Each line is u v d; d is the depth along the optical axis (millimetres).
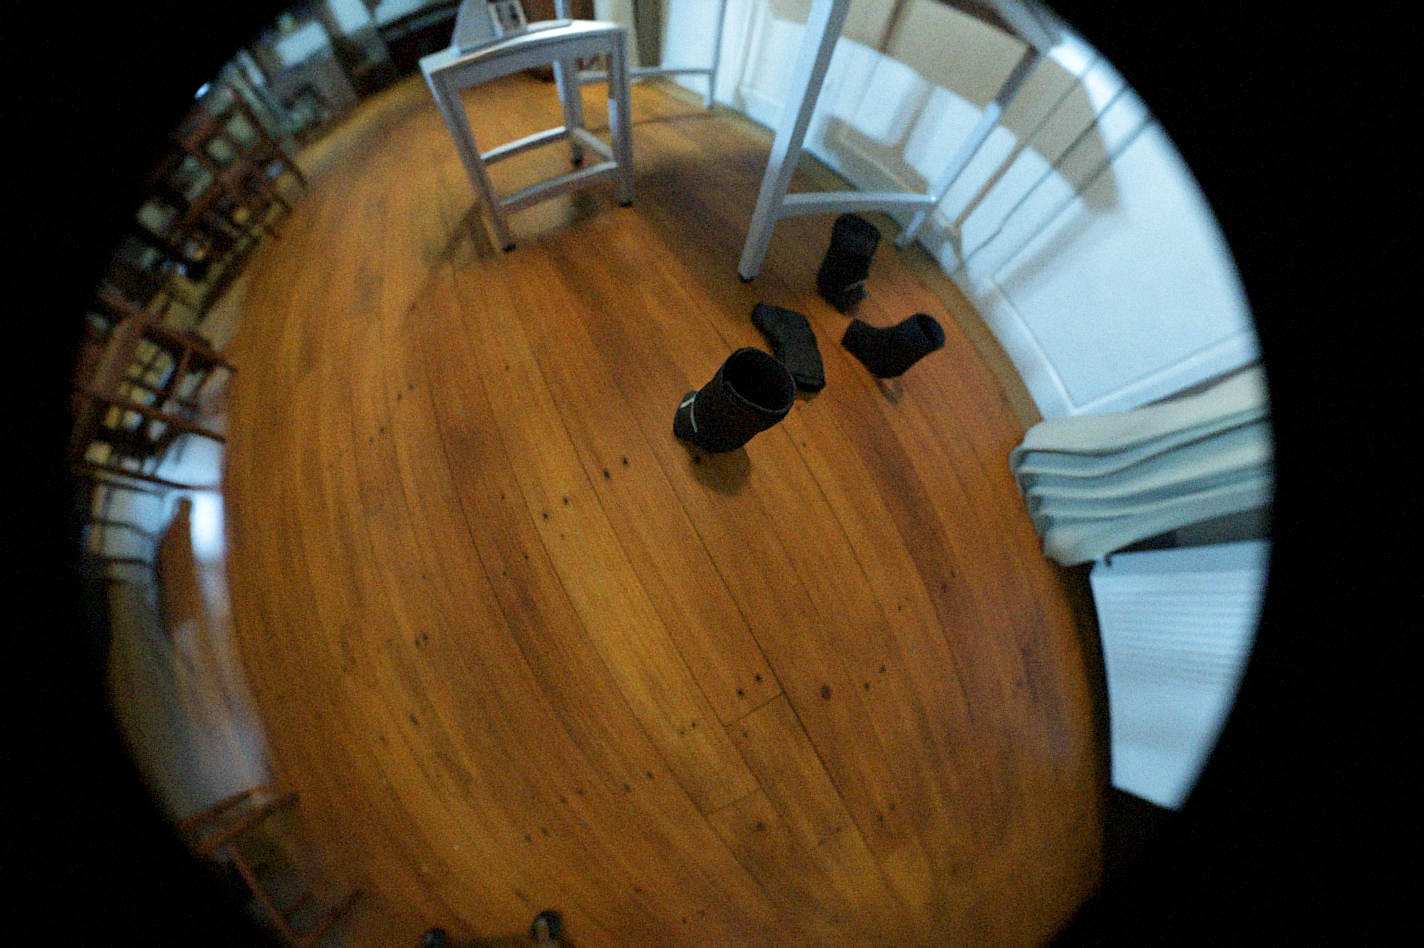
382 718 417
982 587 527
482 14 207
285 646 421
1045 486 516
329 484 520
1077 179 243
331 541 492
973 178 484
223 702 336
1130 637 323
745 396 484
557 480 546
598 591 507
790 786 430
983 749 431
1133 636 314
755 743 453
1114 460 328
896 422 604
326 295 655
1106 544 387
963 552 544
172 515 439
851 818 406
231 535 462
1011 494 583
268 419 548
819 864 376
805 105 267
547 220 711
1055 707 443
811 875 368
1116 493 325
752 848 393
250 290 691
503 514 528
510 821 389
